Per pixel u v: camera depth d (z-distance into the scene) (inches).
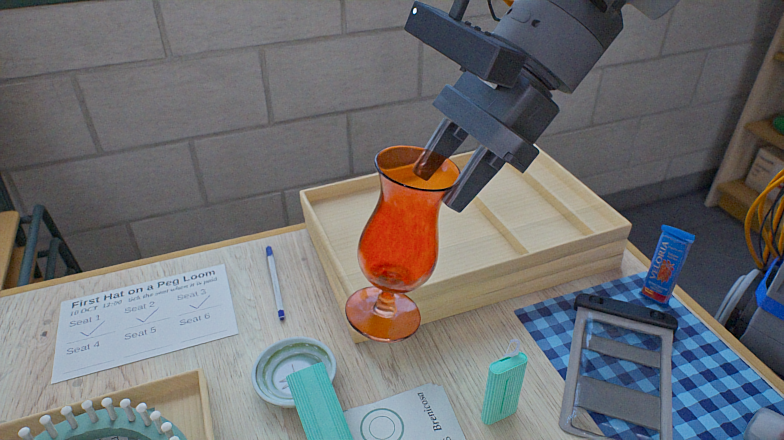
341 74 56.23
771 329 32.56
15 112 47.86
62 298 30.20
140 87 50.25
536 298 29.94
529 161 18.57
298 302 29.84
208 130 54.77
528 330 28.16
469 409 24.68
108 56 47.87
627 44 66.74
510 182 34.97
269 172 59.82
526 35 17.85
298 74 54.67
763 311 32.58
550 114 18.79
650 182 83.26
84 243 57.08
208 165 56.89
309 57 54.08
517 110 18.12
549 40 17.64
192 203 58.75
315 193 33.36
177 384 25.28
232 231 62.49
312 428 22.86
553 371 26.23
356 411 24.57
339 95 57.48
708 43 71.22
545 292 30.29
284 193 62.09
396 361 26.75
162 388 25.09
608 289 30.38
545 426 24.00
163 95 51.35
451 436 23.59
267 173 59.80
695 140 81.31
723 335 27.85
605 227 31.39
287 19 51.29
